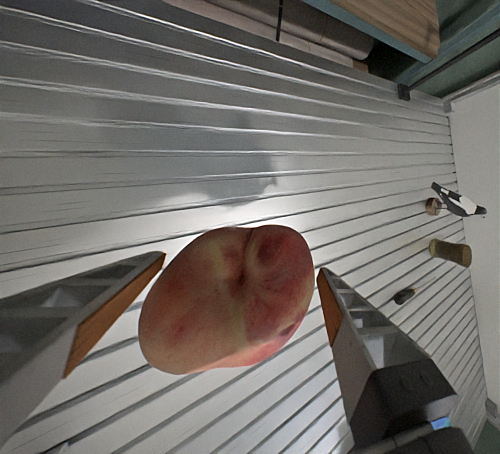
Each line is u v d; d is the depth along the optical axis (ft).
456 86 2.743
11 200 0.681
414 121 2.250
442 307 2.214
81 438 0.720
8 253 0.668
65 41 0.787
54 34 0.772
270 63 1.290
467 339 2.480
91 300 0.202
